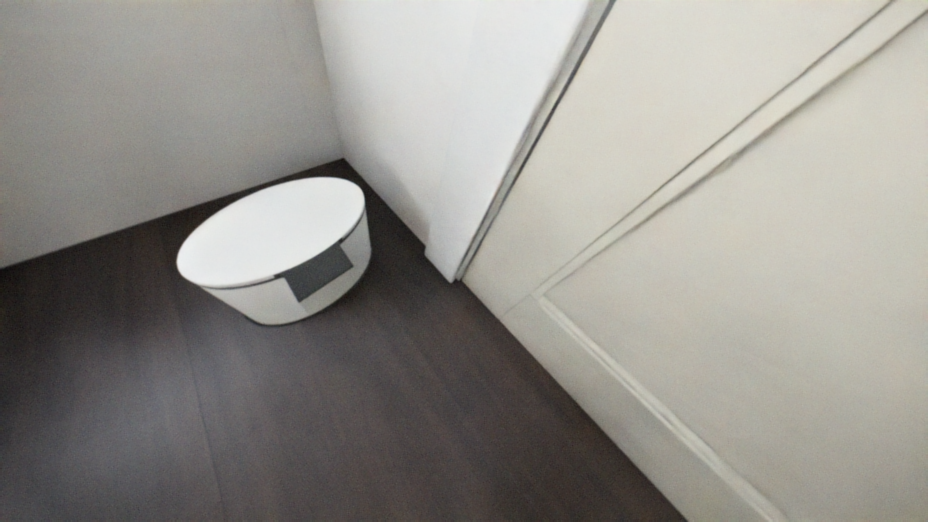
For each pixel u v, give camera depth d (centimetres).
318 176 61.9
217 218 29.5
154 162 40.3
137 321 33.9
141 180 40.5
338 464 28.2
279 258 27.5
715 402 22.8
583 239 23.9
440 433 31.9
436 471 29.4
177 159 42.3
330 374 34.0
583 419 36.2
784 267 15.7
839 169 12.7
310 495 26.3
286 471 27.1
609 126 18.1
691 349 22.3
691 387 23.9
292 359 34.3
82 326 32.3
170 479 25.2
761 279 16.7
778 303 16.6
